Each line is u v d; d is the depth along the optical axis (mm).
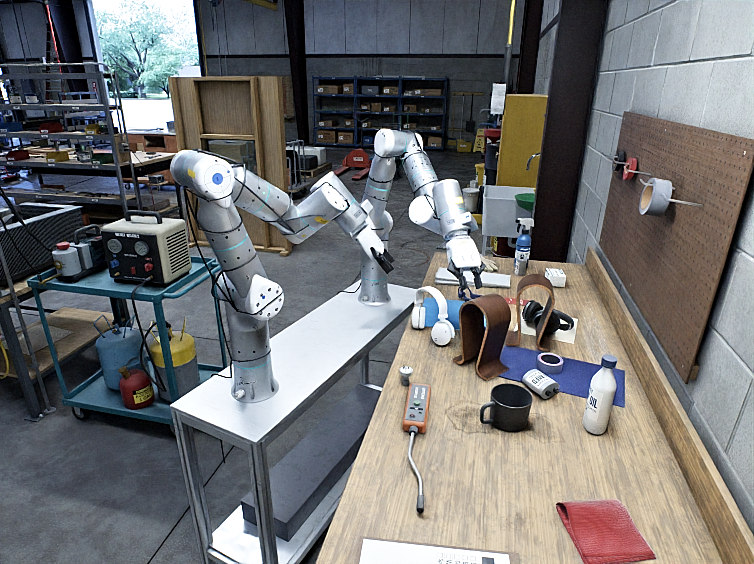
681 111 1480
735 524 900
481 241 5818
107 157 5373
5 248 2534
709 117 1282
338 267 4956
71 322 3241
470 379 1517
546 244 3341
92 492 2214
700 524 1014
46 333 2452
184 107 5045
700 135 1268
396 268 4947
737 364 1030
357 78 13051
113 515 2098
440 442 1249
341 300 2315
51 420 2680
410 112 13199
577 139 3047
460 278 1569
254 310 1393
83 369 3162
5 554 1906
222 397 1597
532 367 1580
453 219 1601
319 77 13264
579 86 2933
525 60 7660
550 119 3039
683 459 1150
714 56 1279
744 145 1037
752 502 927
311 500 1921
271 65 14062
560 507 1044
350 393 2537
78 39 15066
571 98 2967
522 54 7638
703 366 1184
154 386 2784
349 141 13820
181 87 4970
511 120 4833
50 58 15458
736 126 1131
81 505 2143
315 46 13751
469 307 1538
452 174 10038
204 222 1248
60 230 2863
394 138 1877
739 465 980
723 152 1131
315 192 1492
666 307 1393
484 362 1530
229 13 13914
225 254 1305
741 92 1120
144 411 2571
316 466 2051
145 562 1893
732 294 1081
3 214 3071
